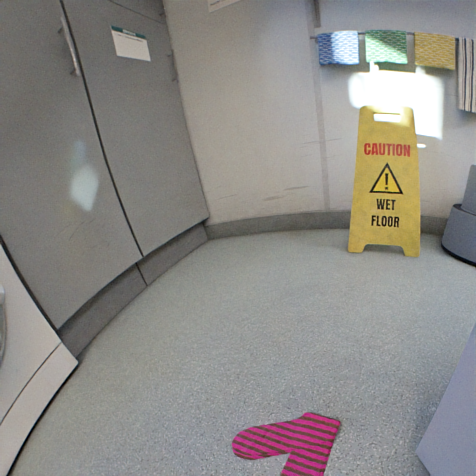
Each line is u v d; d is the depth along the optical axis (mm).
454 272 812
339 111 731
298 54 501
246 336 639
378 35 364
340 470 393
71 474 404
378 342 580
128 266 808
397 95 618
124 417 499
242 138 873
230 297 793
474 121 614
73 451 444
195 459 422
